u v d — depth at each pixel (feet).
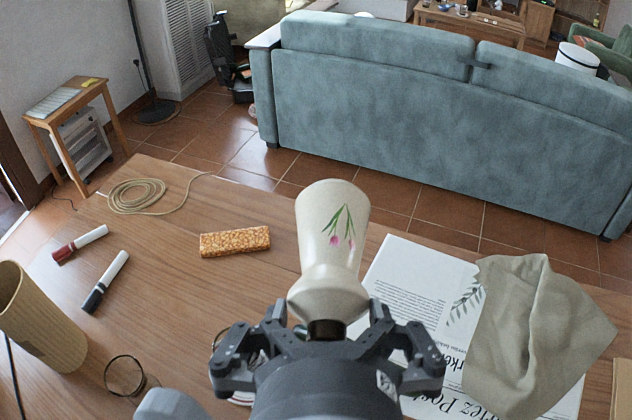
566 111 4.115
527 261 1.903
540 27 10.702
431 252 1.994
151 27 6.840
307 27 4.918
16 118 4.952
